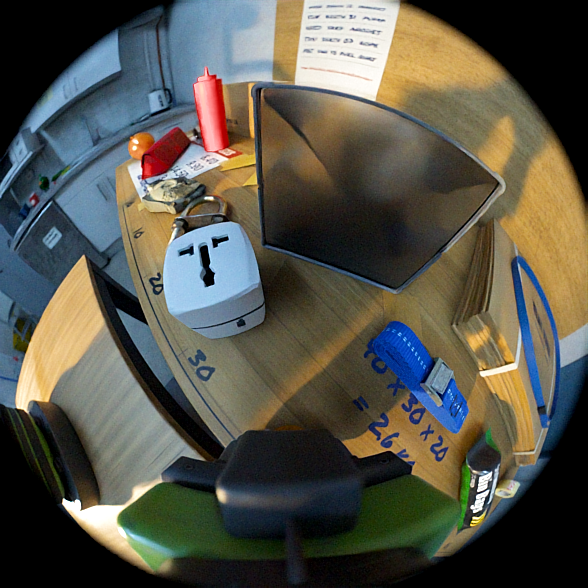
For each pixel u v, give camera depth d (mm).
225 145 301
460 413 94
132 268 170
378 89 236
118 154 688
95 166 605
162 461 104
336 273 180
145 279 165
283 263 181
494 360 113
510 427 78
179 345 140
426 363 118
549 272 116
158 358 924
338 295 169
